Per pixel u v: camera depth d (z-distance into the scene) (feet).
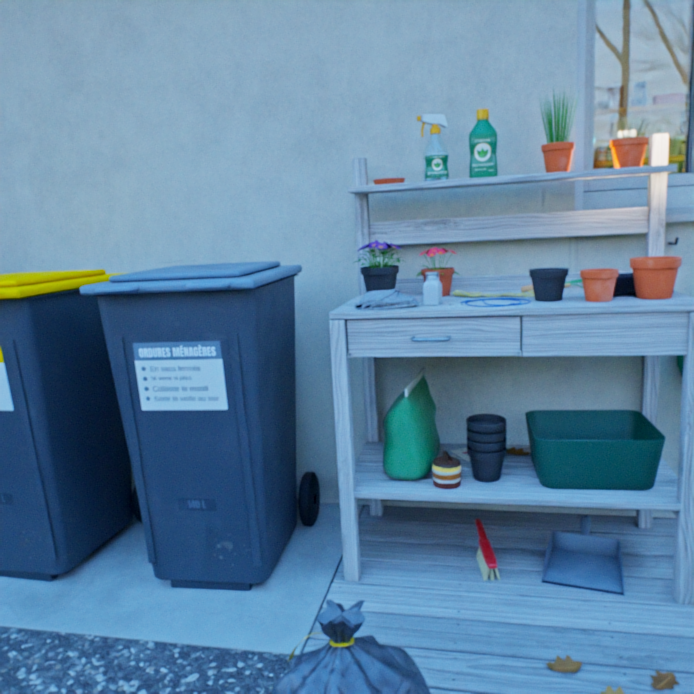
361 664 3.603
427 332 5.826
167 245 8.097
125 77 7.773
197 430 5.980
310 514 7.473
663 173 6.416
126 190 8.066
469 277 7.071
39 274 6.888
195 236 7.993
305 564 6.848
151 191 7.997
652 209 6.542
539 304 5.744
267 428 6.174
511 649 5.318
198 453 6.039
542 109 6.858
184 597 6.349
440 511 7.922
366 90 7.204
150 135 7.853
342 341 5.975
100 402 7.147
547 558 6.562
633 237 6.920
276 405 6.480
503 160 7.044
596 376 7.296
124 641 5.731
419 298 6.700
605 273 5.551
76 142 8.080
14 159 8.313
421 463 6.375
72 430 6.700
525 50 6.778
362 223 7.204
